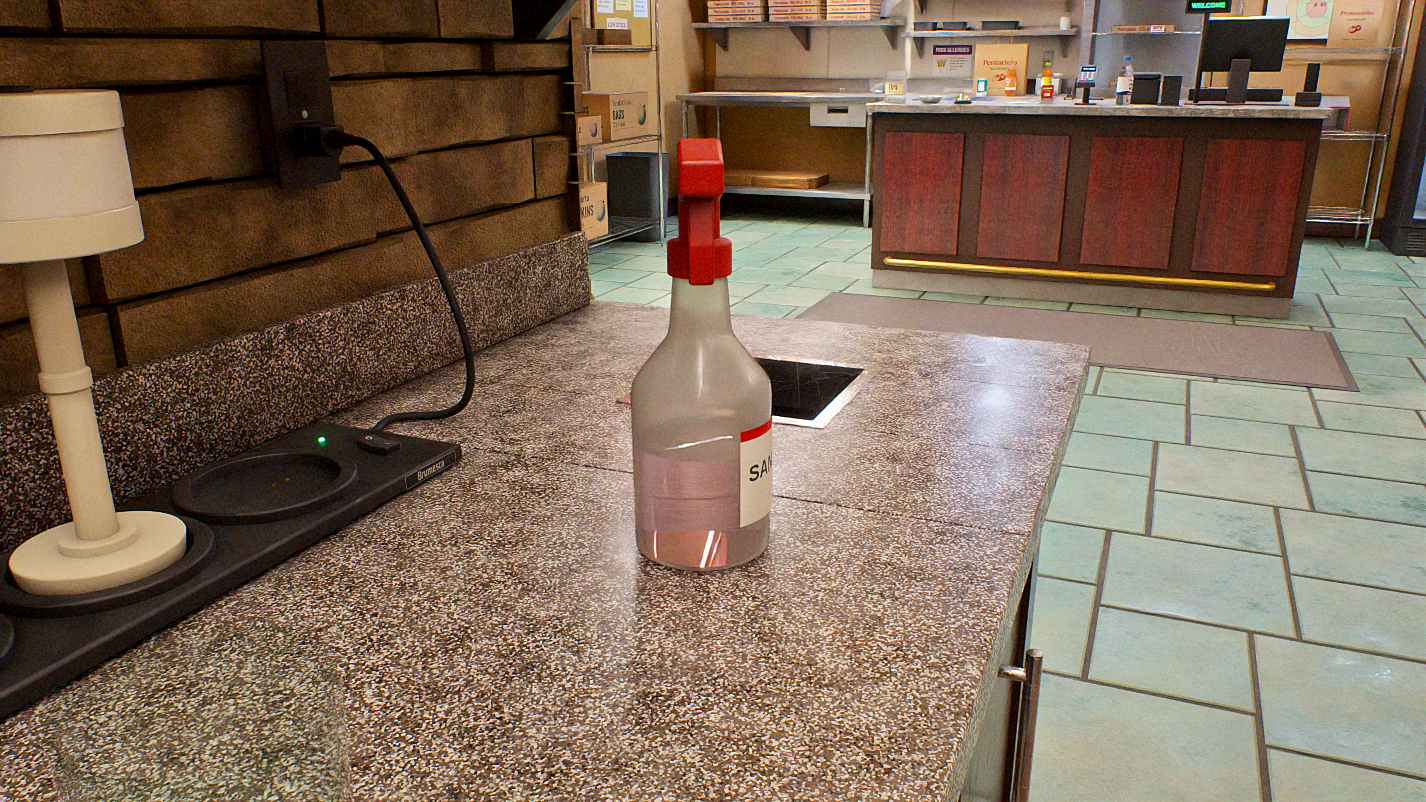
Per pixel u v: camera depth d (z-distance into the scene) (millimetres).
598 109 6207
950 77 7740
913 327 4848
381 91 988
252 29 859
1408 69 6662
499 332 1147
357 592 620
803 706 509
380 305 967
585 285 1307
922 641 564
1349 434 3489
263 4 865
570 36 1298
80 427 583
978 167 5294
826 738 485
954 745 480
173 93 805
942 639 566
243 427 836
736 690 522
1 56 670
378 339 969
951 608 597
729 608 599
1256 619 2368
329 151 868
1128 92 4886
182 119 816
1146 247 5088
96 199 533
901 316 5049
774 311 5191
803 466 802
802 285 5756
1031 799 1806
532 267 1192
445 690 524
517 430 883
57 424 580
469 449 842
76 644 537
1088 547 2715
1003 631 605
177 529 628
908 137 5372
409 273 1100
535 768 467
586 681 531
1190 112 4742
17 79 684
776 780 458
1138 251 5108
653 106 7713
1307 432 3510
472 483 775
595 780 459
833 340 1149
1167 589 2502
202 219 823
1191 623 2354
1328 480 3122
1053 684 2132
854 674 535
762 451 634
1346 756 1909
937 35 7398
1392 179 6789
